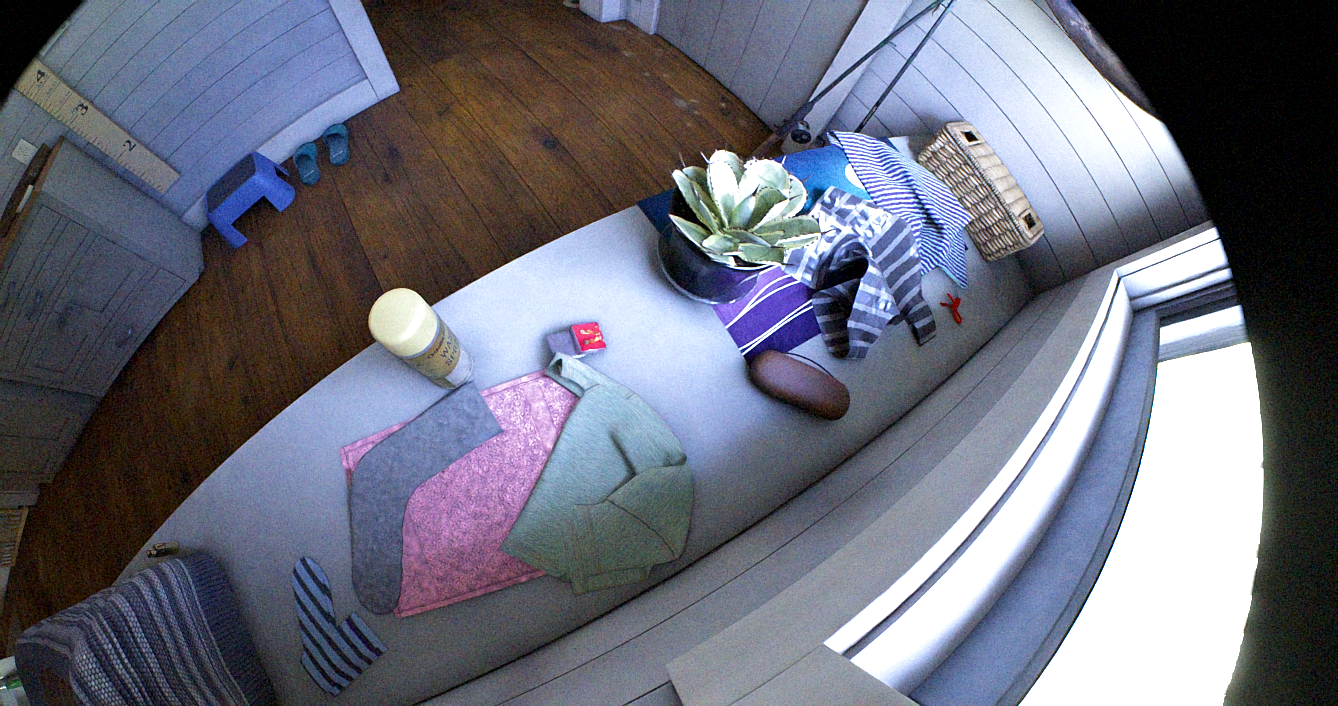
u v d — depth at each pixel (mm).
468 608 550
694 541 551
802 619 248
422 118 1112
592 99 1112
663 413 554
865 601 218
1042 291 534
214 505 552
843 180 562
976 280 560
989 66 255
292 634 548
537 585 550
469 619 549
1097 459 188
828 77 703
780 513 532
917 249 496
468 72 1117
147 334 1049
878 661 203
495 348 556
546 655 512
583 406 538
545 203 1103
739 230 360
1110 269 235
